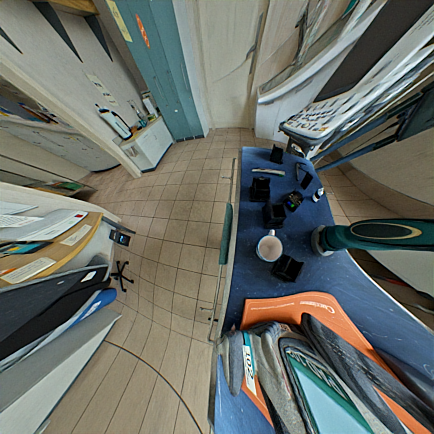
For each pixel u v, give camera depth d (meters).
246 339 0.226
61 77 1.013
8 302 0.560
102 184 2.697
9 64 0.896
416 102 0.202
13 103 2.205
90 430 0.823
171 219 1.455
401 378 0.246
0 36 0.915
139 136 1.183
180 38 1.003
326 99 0.733
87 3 1.151
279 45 1.143
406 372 0.244
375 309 0.285
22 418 0.791
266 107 1.198
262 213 0.489
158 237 1.389
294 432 0.185
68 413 0.882
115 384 0.852
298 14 1.095
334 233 0.255
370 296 0.293
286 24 1.106
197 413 0.710
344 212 1.045
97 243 1.089
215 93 1.416
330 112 0.698
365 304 0.288
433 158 0.969
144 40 1.059
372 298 0.292
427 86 0.204
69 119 1.021
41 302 0.606
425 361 0.264
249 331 0.253
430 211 0.919
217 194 1.477
